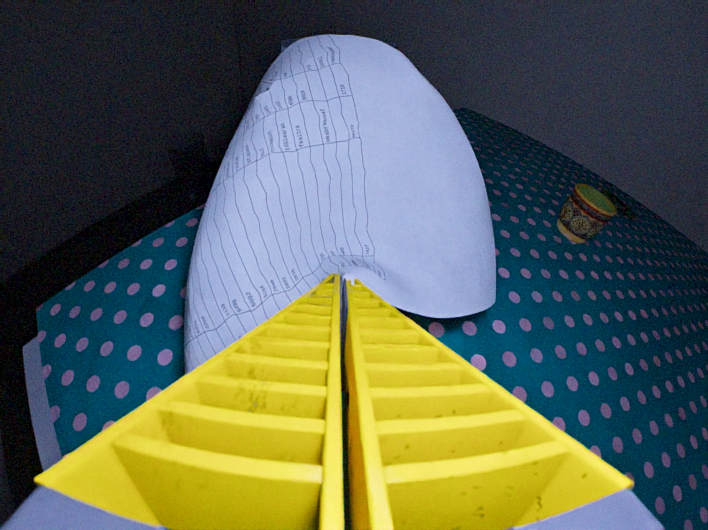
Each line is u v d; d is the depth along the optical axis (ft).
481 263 0.541
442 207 0.524
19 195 3.401
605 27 1.491
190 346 0.425
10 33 1.936
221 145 6.908
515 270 1.134
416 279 0.509
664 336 0.933
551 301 1.033
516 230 1.330
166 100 4.953
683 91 1.301
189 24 4.175
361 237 0.536
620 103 1.791
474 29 2.360
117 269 0.956
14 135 2.838
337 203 0.507
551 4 1.683
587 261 1.238
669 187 1.799
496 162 1.875
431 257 0.524
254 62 5.319
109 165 4.765
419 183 0.511
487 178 1.672
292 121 0.422
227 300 0.413
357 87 0.433
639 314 1.018
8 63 2.163
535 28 1.938
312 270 0.510
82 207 4.710
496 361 0.846
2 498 1.527
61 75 2.979
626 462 0.586
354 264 0.442
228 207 0.413
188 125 5.781
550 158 2.183
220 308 0.412
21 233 3.736
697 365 0.818
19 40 2.104
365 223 0.533
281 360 0.173
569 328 0.946
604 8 1.394
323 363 0.176
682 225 1.836
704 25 0.900
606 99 1.872
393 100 0.447
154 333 0.803
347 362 0.245
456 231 0.530
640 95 1.610
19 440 2.146
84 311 0.809
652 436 0.631
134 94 4.311
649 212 1.861
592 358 0.856
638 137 1.824
